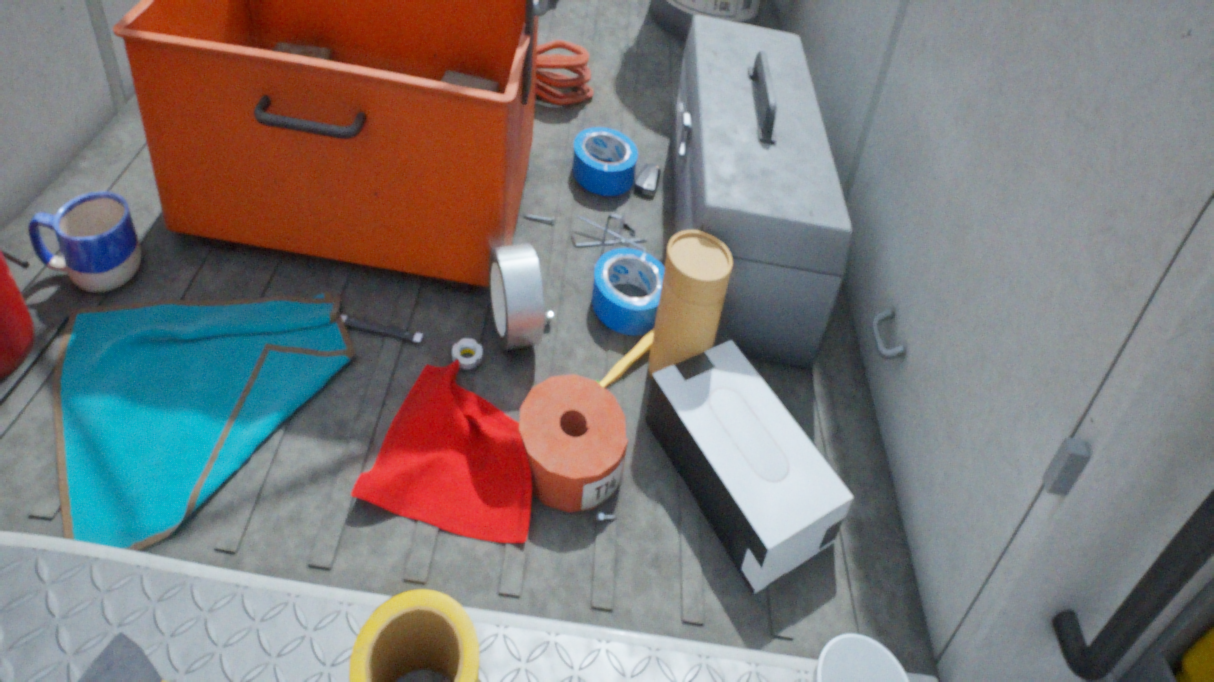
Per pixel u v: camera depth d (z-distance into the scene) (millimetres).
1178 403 552
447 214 967
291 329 945
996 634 718
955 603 772
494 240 985
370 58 1215
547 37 1583
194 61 868
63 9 1053
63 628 631
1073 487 607
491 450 837
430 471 837
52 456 782
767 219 935
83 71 1102
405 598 619
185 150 931
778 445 864
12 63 980
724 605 801
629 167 1240
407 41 1198
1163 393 548
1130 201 567
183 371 882
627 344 1032
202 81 881
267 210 975
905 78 1037
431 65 1218
